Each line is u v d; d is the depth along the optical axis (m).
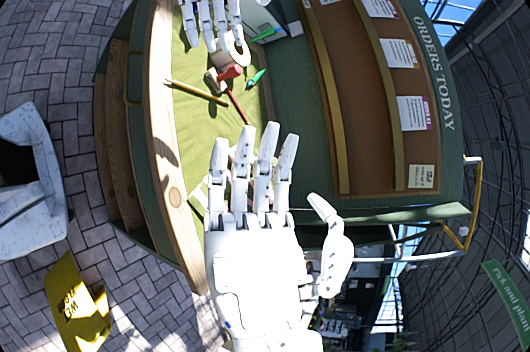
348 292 11.497
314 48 0.487
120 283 0.728
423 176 0.412
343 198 0.558
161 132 0.233
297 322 0.100
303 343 0.086
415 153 0.415
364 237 0.443
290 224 0.153
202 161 0.306
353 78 0.458
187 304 1.145
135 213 0.576
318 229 0.589
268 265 0.117
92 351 0.166
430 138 0.379
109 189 0.702
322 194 0.598
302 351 0.074
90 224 0.645
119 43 0.447
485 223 3.045
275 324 0.094
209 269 0.108
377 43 0.359
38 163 0.279
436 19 1.456
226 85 0.346
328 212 0.136
